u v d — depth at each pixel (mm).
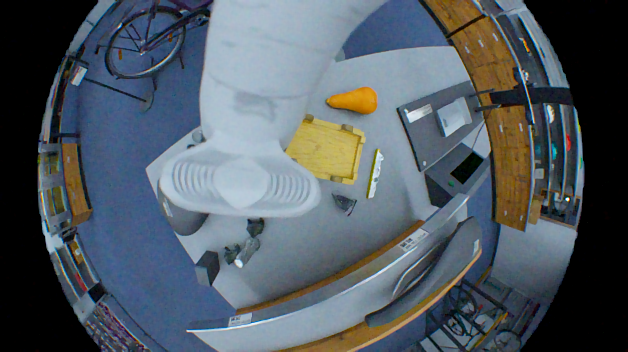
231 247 397
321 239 428
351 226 436
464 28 859
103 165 848
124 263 960
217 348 216
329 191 418
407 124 419
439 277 190
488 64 874
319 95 392
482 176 362
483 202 1547
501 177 1320
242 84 63
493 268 1827
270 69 58
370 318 199
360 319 248
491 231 1714
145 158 965
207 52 57
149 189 994
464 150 444
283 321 225
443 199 403
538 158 699
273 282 422
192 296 1123
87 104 637
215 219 385
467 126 462
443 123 419
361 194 430
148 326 1035
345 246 440
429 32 1201
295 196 88
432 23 1198
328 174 301
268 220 404
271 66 57
